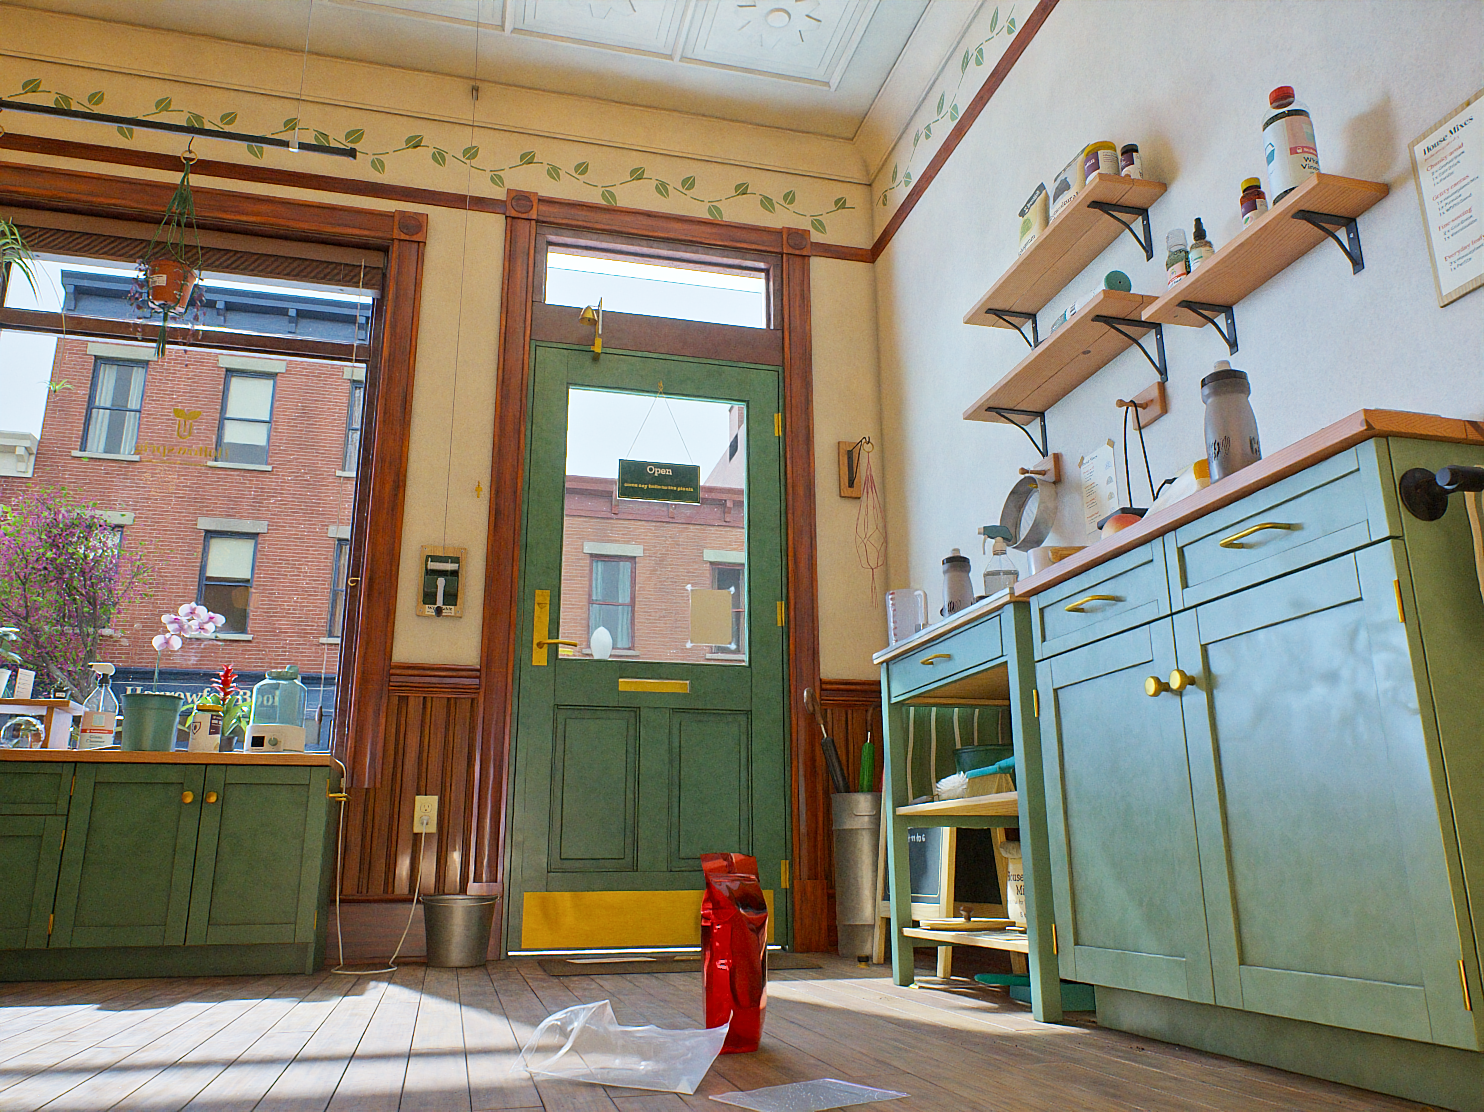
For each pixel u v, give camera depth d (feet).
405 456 12.466
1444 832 4.039
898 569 13.287
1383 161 6.454
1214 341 7.837
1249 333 7.486
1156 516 5.695
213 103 13.076
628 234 13.970
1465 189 5.860
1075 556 6.428
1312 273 6.951
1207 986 5.211
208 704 10.463
